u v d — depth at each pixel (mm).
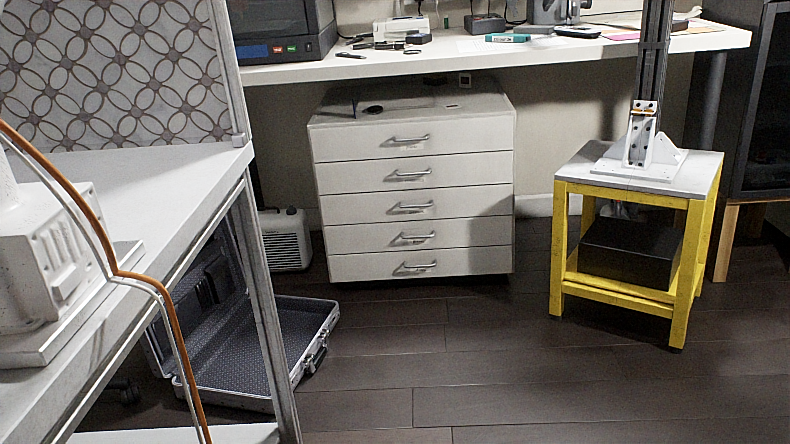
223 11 830
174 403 1565
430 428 1409
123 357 524
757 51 1552
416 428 1413
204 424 556
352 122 1728
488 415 1433
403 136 1723
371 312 1876
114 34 855
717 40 1534
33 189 509
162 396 1595
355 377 1598
